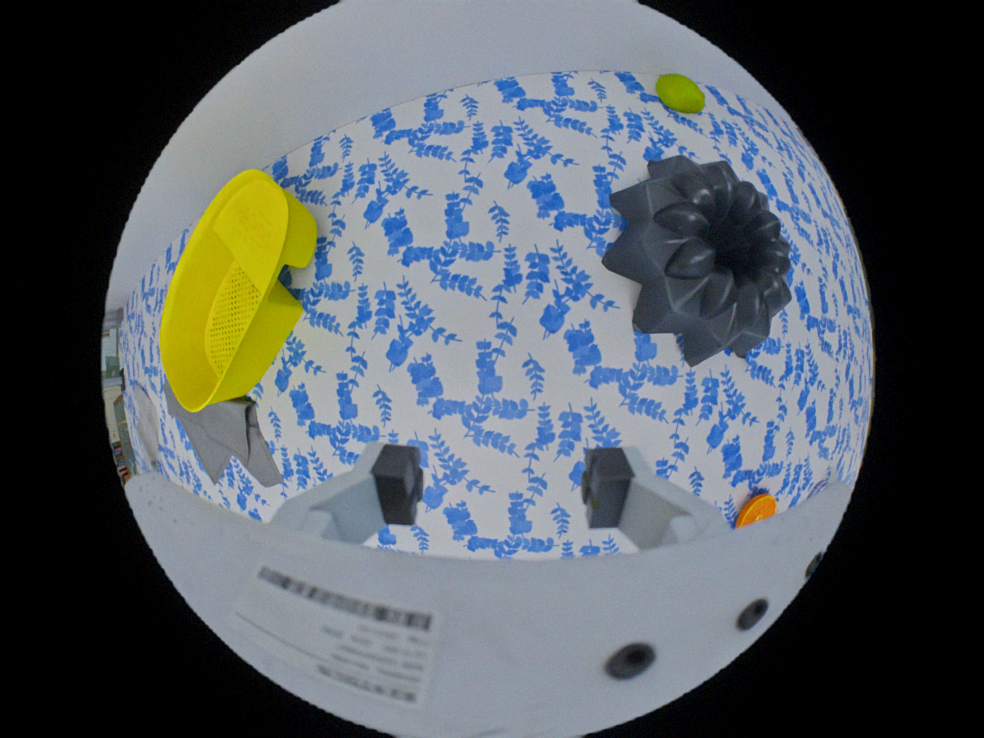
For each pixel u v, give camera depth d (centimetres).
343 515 7.5
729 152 33.1
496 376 38.1
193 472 45.1
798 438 33.9
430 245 38.1
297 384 40.9
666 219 27.5
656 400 36.3
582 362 37.0
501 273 37.5
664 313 30.6
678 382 35.9
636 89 34.0
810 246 32.0
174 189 29.4
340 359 40.0
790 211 32.2
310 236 34.2
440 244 38.0
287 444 41.6
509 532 38.8
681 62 27.8
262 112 27.4
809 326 33.0
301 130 35.6
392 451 9.2
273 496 42.5
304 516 6.3
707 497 36.0
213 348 42.3
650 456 36.7
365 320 39.4
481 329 38.0
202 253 34.1
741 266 28.9
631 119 34.6
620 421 36.9
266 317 33.4
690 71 29.6
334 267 39.5
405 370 39.1
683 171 27.9
